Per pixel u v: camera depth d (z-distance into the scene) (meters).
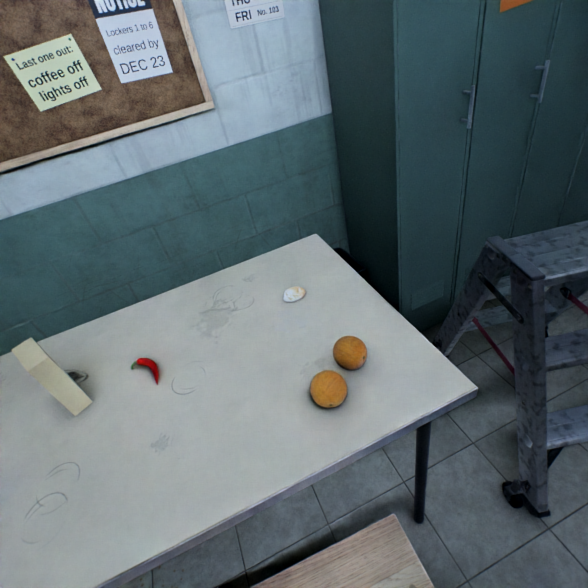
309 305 0.960
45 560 0.588
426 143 1.173
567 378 1.417
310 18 1.251
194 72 1.196
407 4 0.925
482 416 1.367
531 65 1.166
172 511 0.608
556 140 1.392
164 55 1.140
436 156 1.216
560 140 1.400
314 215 1.683
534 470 1.012
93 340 1.033
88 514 0.634
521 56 1.134
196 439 0.709
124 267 1.472
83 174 1.243
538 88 1.230
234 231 1.572
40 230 1.284
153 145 1.276
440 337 1.541
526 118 1.276
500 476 1.196
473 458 1.257
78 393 0.810
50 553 0.595
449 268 1.560
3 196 1.190
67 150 1.171
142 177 1.318
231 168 1.422
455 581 1.012
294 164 1.513
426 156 1.200
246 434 0.695
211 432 0.714
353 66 1.186
